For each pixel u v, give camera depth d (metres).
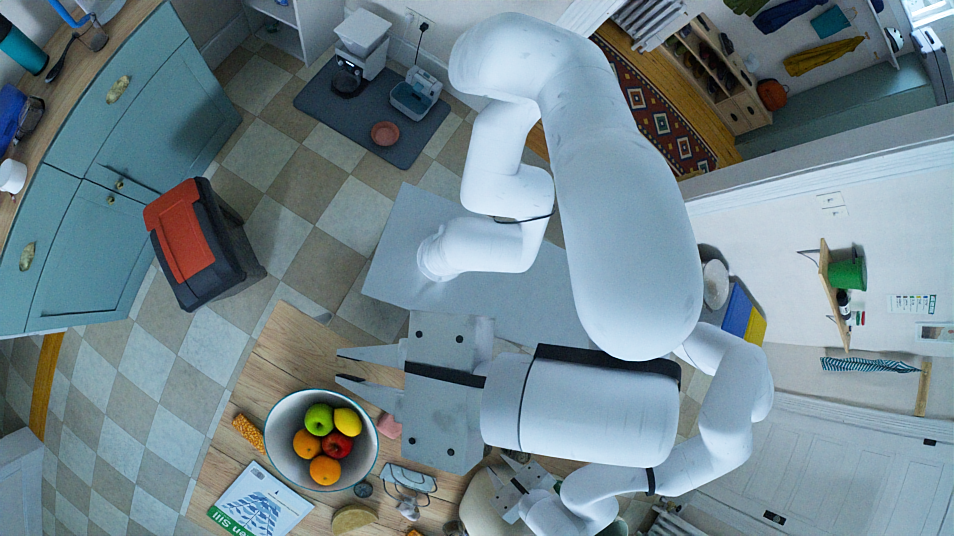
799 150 0.886
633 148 0.180
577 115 0.241
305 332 0.726
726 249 1.562
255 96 1.315
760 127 2.261
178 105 0.820
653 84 2.165
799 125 1.832
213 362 1.238
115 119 0.573
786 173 0.922
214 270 0.874
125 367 1.065
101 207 0.687
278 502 0.667
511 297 0.900
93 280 0.766
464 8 1.074
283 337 0.708
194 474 1.150
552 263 0.944
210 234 0.851
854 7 0.908
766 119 2.118
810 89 1.764
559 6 0.894
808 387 1.607
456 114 1.646
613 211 0.167
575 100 0.245
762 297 1.697
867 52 1.094
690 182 1.464
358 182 1.484
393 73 1.539
